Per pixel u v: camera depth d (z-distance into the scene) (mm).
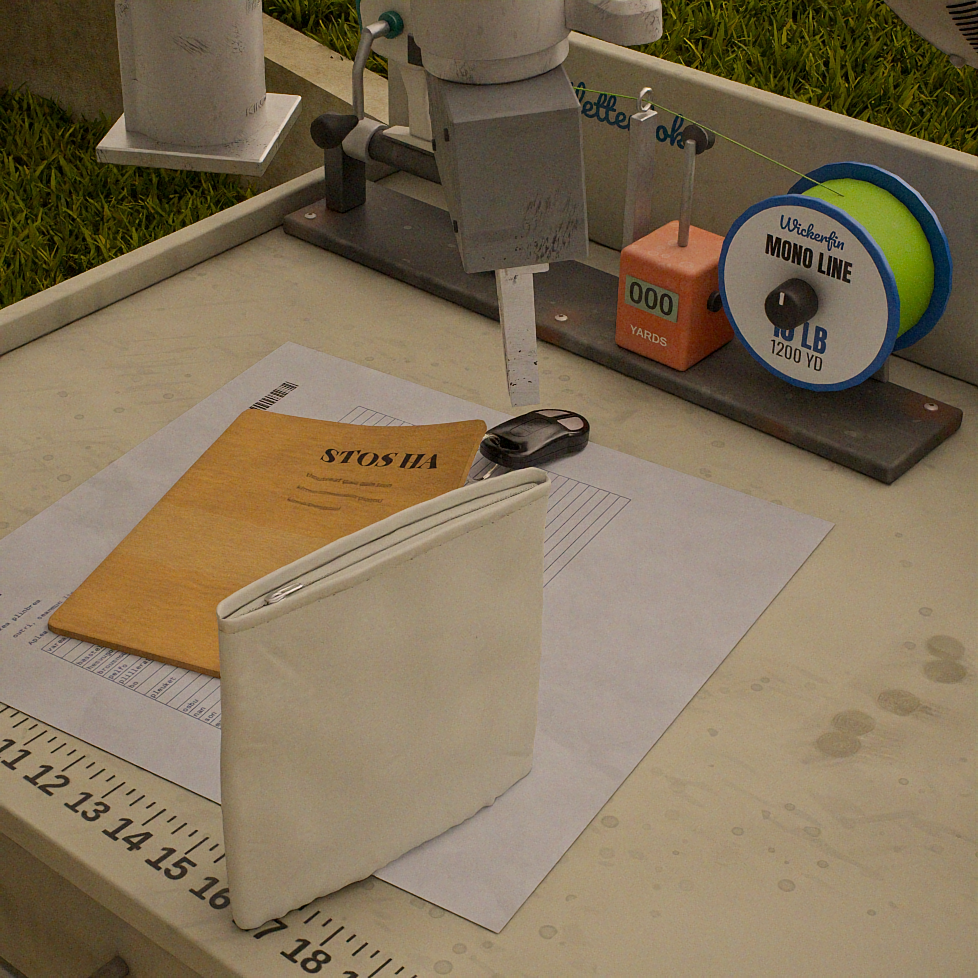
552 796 831
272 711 710
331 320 1177
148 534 979
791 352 1054
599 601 947
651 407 1100
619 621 934
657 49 3771
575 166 888
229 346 1148
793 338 1050
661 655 913
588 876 794
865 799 835
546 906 779
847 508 1020
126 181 3667
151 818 816
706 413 1096
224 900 779
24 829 817
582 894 785
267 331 1164
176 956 775
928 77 3892
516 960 755
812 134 1125
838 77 3746
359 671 727
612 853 805
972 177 1070
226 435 1057
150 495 1015
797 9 4088
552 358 1144
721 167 1177
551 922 772
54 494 1016
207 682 890
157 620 921
